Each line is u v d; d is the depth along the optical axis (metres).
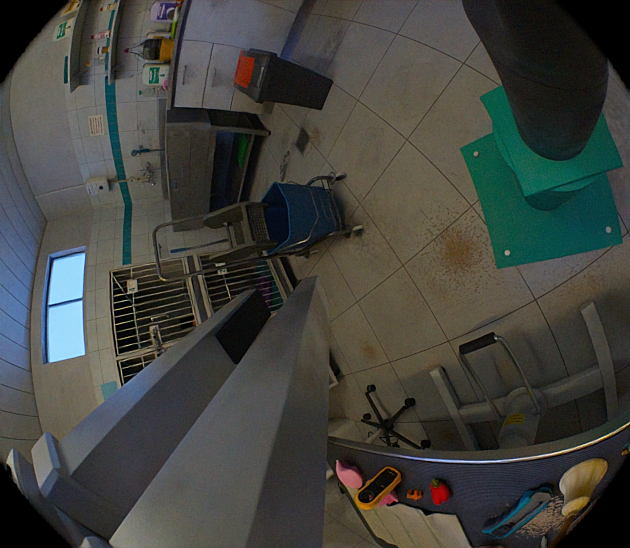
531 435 0.350
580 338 0.376
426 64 0.600
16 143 0.613
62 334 1.211
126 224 1.957
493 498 0.166
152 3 0.568
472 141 0.582
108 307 1.027
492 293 0.641
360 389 1.377
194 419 0.052
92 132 1.197
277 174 1.761
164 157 1.864
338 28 0.851
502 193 0.542
